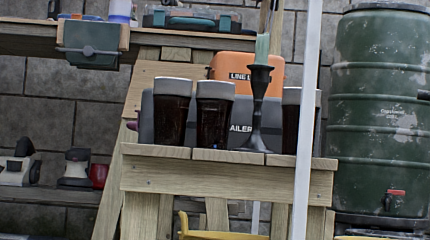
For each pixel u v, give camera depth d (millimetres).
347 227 3514
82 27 2918
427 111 3527
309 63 1745
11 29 3034
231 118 2140
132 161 1821
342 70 3591
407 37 3502
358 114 3515
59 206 3958
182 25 3047
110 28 2917
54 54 3529
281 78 2293
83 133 3968
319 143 2175
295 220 1732
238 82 2277
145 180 1819
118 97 3974
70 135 3969
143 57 3049
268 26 3030
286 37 3977
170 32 3012
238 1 3986
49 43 3204
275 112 2139
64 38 2917
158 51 3050
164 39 3027
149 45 3050
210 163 1819
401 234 3465
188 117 2141
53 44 3223
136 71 3034
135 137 3037
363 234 3221
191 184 1817
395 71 3483
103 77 3979
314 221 1856
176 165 1819
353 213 3523
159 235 2465
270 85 2284
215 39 3025
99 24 2918
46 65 3984
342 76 3587
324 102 3962
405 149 3478
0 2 3999
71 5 3995
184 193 1817
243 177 1817
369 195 3486
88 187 3158
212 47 3024
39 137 3970
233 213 3072
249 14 3983
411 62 3495
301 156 1737
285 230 2462
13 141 3970
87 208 3956
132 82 3033
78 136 3968
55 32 3032
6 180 3123
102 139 3966
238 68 2278
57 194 3081
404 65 3483
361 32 3547
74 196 3080
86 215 3951
